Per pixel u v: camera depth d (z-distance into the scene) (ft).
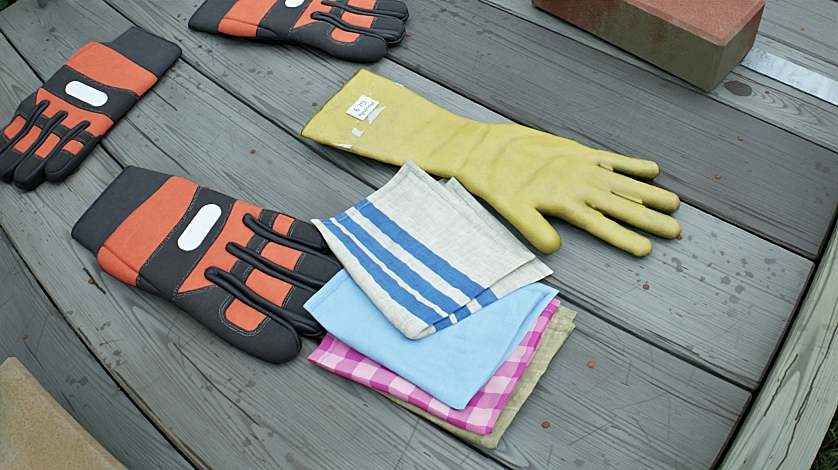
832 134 2.212
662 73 2.431
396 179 1.981
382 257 1.747
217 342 1.526
